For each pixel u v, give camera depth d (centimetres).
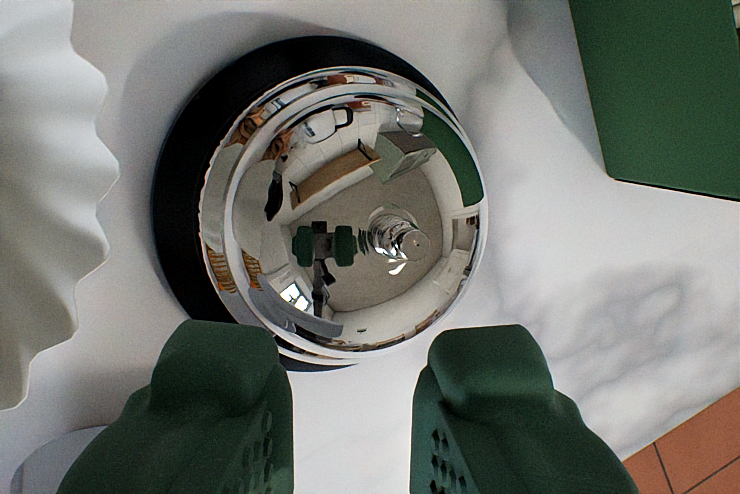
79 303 23.6
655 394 30.2
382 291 21.1
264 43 24.2
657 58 24.2
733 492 153.4
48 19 17.8
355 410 26.7
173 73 23.5
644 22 24.2
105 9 22.7
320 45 23.9
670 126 24.7
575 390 29.1
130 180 23.5
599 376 29.3
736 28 23.2
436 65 25.9
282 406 13.7
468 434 12.7
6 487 23.7
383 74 22.7
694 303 30.1
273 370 13.7
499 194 27.2
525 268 27.8
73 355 23.7
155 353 24.4
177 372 13.1
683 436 148.2
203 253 22.0
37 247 19.4
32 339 18.1
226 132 21.9
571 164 27.8
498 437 12.6
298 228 20.5
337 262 20.7
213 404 13.0
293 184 20.5
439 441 13.4
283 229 20.5
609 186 28.4
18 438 23.6
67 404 23.9
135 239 23.8
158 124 23.6
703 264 30.0
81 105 18.0
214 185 21.6
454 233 21.7
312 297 20.9
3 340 18.9
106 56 22.9
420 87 23.1
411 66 25.1
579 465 12.3
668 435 147.2
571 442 12.8
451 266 21.9
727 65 22.1
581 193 28.1
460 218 21.7
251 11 23.9
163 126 23.6
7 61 19.6
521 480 11.8
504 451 12.4
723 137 23.1
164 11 23.2
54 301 18.7
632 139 26.4
